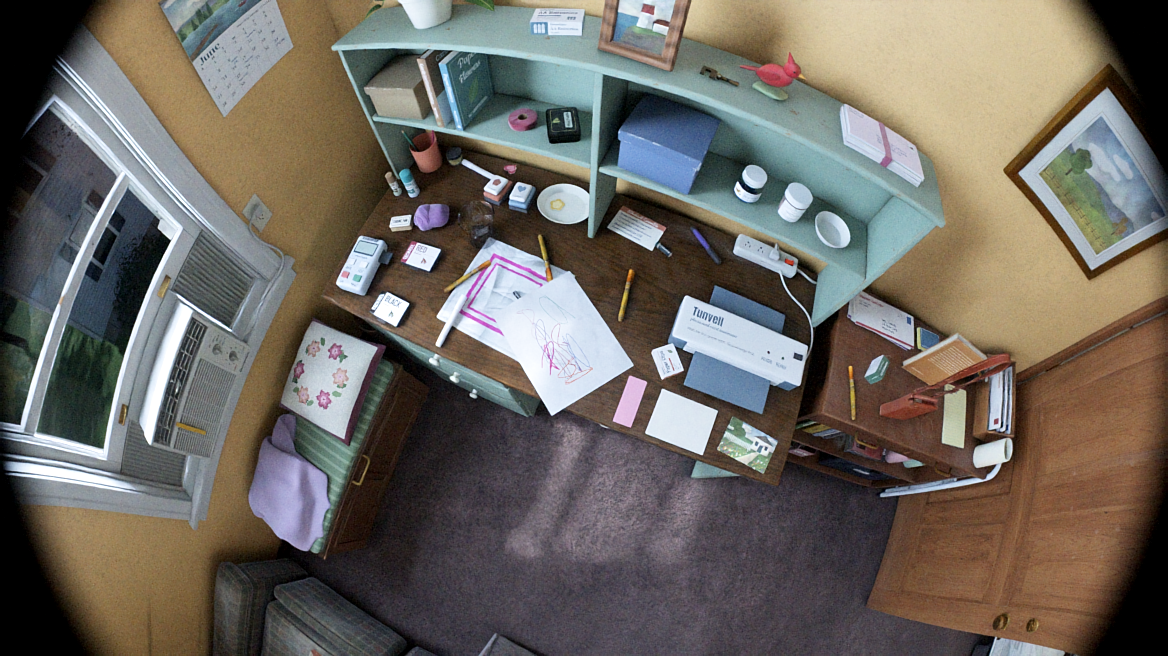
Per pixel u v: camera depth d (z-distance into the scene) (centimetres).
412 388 145.1
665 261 105.8
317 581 122.2
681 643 135.0
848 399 90.4
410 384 142.5
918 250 81.1
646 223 109.4
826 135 53.6
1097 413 42.2
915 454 93.4
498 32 60.4
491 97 89.1
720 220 110.2
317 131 98.1
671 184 79.2
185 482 78.8
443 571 143.5
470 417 166.0
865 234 79.3
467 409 167.0
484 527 151.0
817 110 55.9
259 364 108.6
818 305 99.3
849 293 82.2
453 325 98.4
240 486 105.0
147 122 35.1
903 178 52.2
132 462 54.1
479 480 157.5
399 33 62.2
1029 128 32.3
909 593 109.9
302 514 102.0
